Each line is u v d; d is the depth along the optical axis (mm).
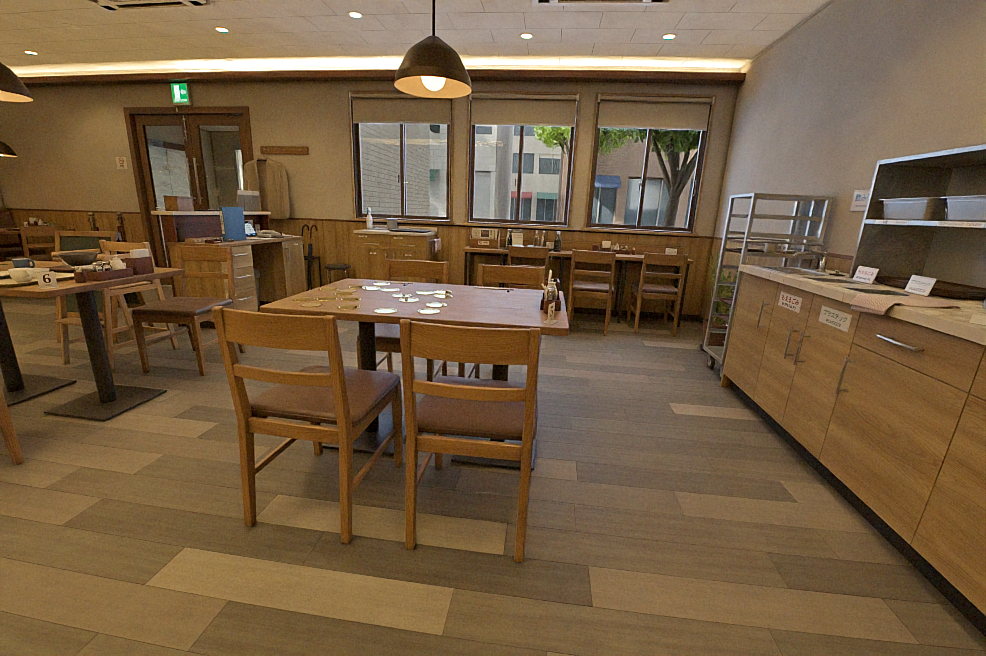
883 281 1984
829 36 2722
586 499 1681
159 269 2370
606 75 4090
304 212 4989
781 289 2224
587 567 1351
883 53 2246
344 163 4778
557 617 1176
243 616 1134
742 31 3259
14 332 3389
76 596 1157
